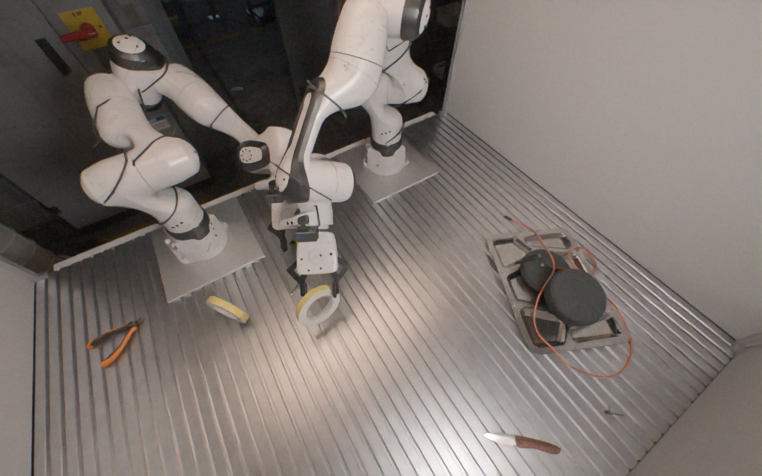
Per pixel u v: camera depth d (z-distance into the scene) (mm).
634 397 783
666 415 760
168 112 1895
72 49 1484
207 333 884
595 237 1065
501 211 1131
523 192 1184
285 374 820
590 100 911
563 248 1028
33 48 1414
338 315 911
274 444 732
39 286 972
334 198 704
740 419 610
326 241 767
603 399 781
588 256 1020
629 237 992
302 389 799
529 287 957
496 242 1045
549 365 828
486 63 1165
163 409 775
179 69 888
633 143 865
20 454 702
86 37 1440
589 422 759
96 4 1426
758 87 629
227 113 942
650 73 766
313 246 764
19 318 868
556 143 1065
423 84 950
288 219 721
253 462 713
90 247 2126
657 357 847
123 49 783
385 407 775
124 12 1720
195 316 912
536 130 1109
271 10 4186
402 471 702
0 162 1629
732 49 636
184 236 912
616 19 776
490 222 1107
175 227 880
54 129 1656
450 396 788
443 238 1065
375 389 798
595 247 1045
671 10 687
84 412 773
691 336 871
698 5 650
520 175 1236
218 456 720
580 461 710
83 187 706
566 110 985
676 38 700
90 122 1719
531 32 971
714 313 880
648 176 869
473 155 1315
